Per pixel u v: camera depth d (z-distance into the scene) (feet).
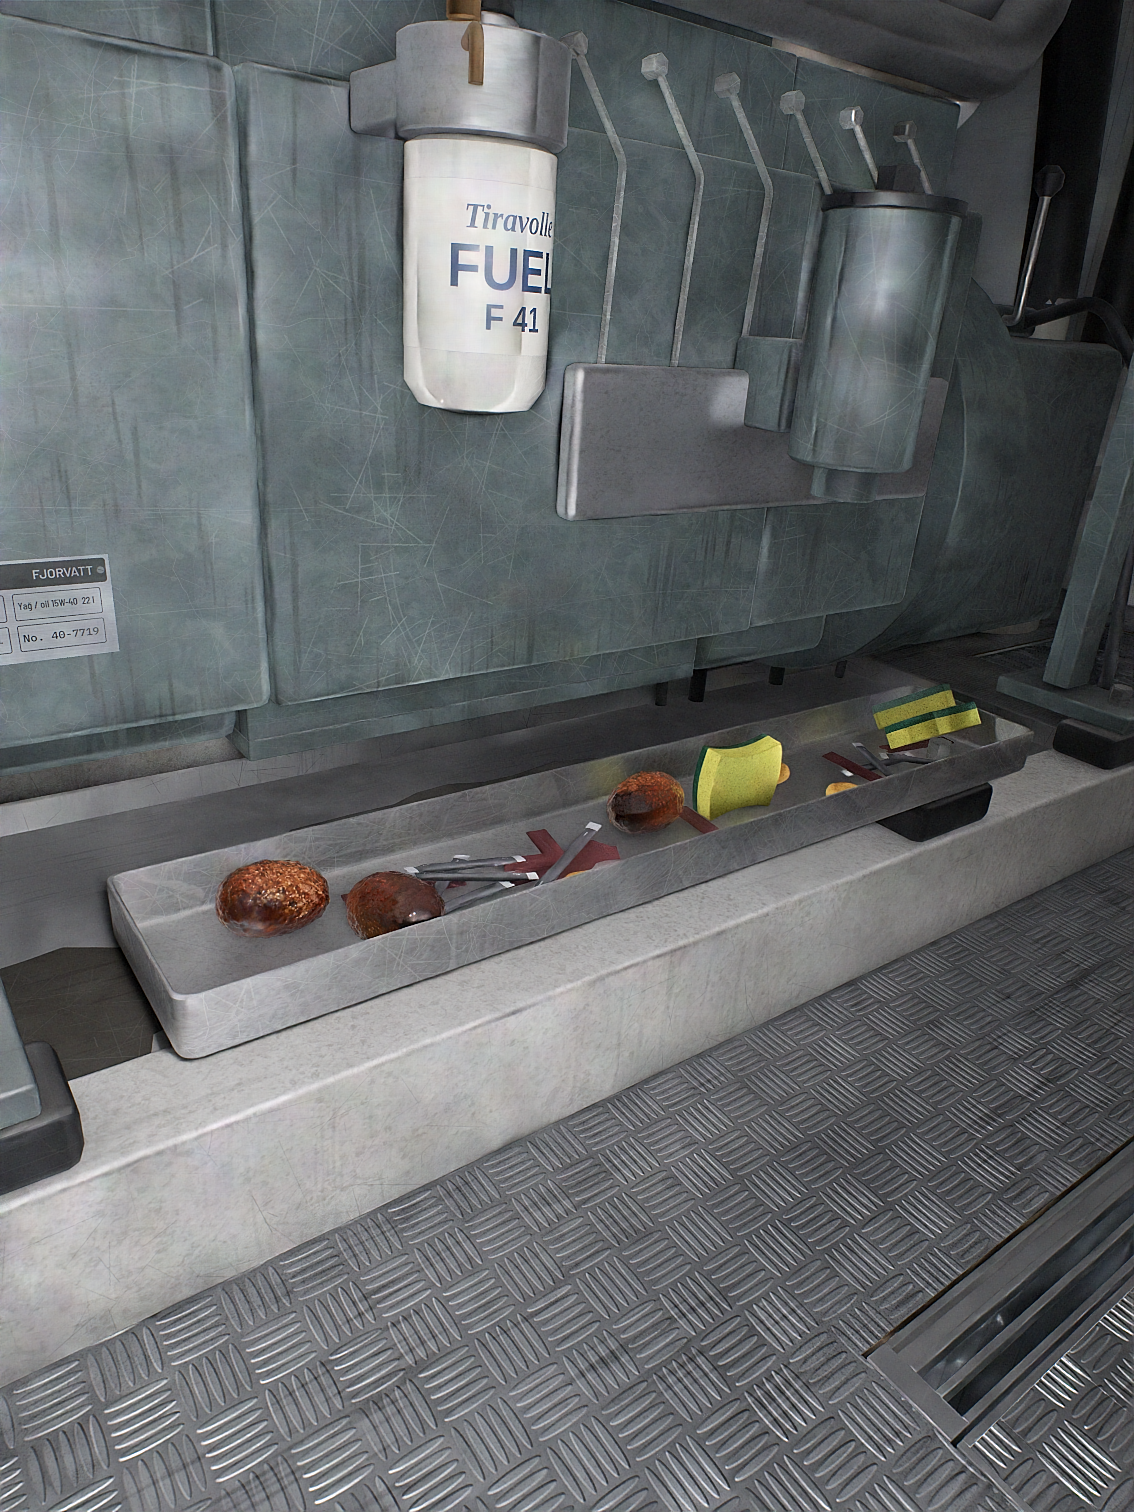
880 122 3.330
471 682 3.335
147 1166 2.168
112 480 2.227
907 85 3.500
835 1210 2.764
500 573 2.927
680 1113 3.060
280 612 2.573
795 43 2.924
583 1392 2.250
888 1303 2.511
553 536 2.989
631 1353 2.342
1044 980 3.838
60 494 2.177
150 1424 2.121
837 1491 2.096
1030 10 3.364
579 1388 2.257
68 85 1.926
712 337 3.064
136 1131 2.209
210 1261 2.376
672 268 2.886
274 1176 2.396
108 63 1.949
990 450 3.930
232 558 2.449
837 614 4.476
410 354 2.106
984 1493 2.113
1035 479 4.755
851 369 2.765
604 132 2.767
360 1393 2.212
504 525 2.874
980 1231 2.734
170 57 2.010
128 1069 2.380
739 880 3.388
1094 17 6.296
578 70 2.658
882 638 4.384
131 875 2.410
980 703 6.289
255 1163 2.346
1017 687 4.801
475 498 2.785
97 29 2.037
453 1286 2.469
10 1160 1.988
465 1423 2.169
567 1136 2.943
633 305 2.855
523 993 2.748
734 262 3.008
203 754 4.690
